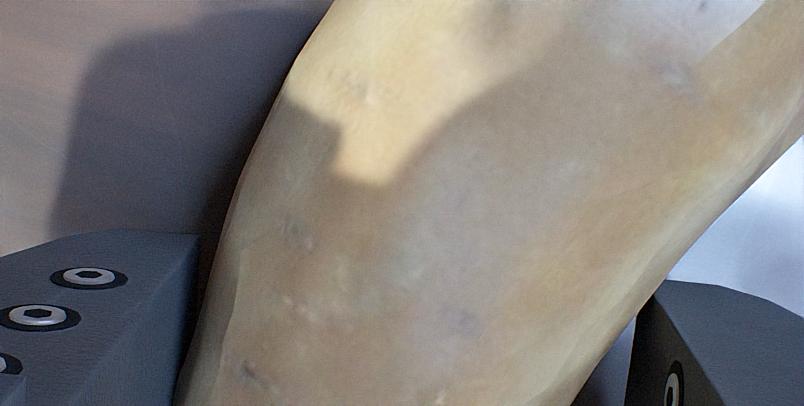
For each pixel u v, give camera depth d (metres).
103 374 0.105
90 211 0.169
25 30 0.172
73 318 0.115
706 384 0.117
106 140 0.171
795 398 0.113
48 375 0.101
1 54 0.171
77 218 0.169
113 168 0.170
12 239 0.168
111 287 0.127
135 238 0.149
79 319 0.115
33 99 0.171
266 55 0.174
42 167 0.170
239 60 0.173
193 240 0.150
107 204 0.169
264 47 0.174
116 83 0.172
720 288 0.152
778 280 0.174
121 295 0.125
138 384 0.121
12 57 0.171
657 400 0.137
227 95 0.173
